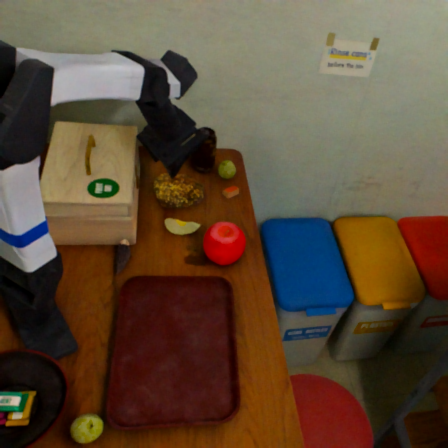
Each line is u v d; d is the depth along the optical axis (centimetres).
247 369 84.3
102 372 78.5
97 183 90.2
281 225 148.2
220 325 88.4
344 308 137.4
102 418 73.7
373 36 113.5
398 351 174.6
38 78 54.3
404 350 174.1
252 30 105.8
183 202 105.9
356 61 117.3
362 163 144.7
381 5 108.1
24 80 53.9
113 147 98.1
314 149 136.2
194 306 89.9
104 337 82.6
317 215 158.3
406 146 143.4
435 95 131.1
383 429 139.9
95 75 64.7
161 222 103.0
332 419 107.9
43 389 73.4
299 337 146.8
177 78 82.6
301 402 109.1
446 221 166.8
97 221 90.6
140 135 93.4
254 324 90.8
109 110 112.8
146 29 100.6
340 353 164.4
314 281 135.9
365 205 159.9
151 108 80.6
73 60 61.8
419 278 146.1
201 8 99.8
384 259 147.8
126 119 115.6
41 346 78.1
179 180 106.6
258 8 102.5
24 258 69.2
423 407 164.5
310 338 149.2
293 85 118.8
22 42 97.0
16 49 56.8
